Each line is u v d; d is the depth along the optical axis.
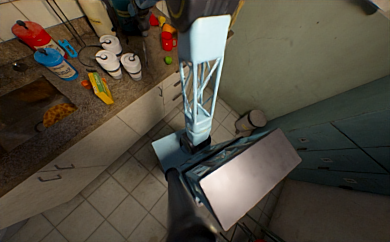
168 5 0.188
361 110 0.668
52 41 0.509
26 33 0.447
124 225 1.109
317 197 1.225
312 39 0.795
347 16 0.652
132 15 0.508
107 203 1.130
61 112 0.657
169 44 0.702
